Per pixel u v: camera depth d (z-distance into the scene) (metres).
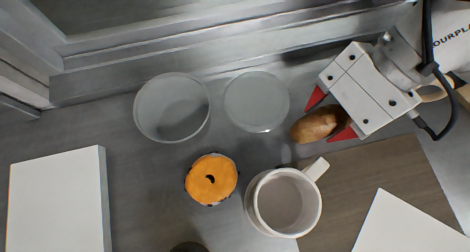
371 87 0.273
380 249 0.341
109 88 0.404
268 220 0.349
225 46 0.429
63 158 0.370
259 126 0.405
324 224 0.354
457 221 0.354
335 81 0.302
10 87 0.350
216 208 0.364
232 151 0.392
